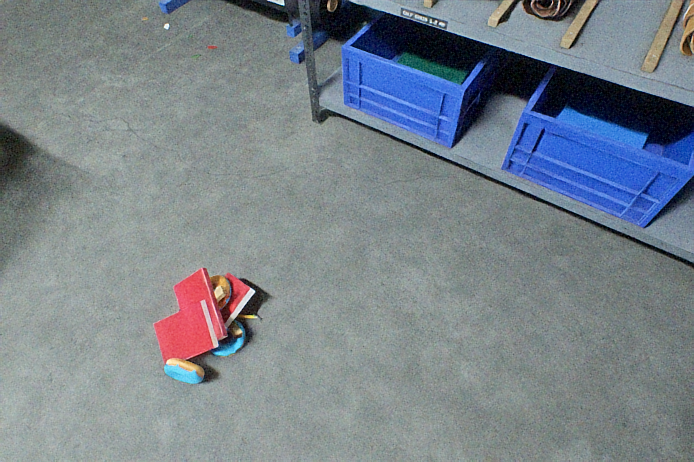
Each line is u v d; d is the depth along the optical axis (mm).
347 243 1278
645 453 941
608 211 1155
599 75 912
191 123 1607
